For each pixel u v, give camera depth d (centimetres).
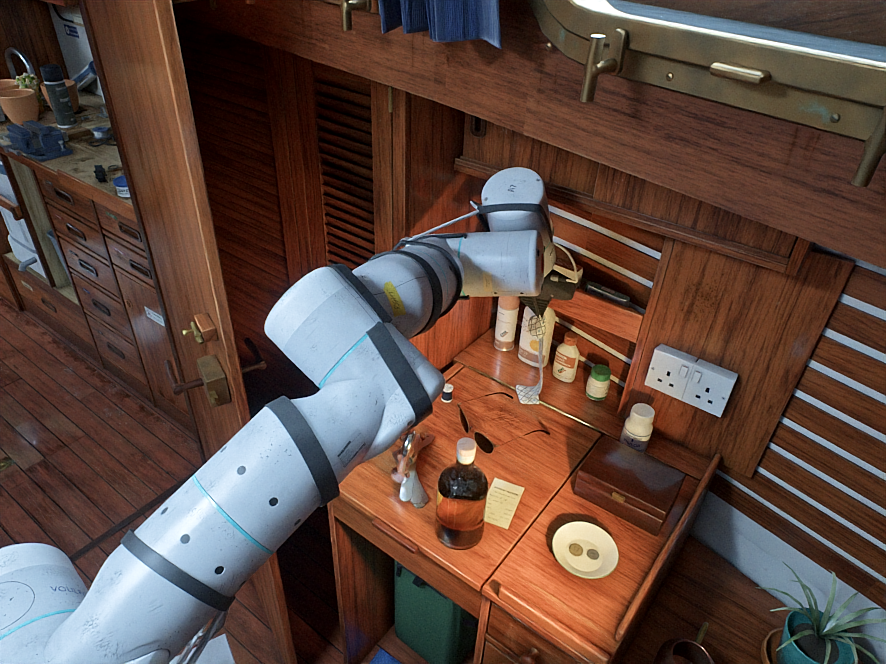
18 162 225.3
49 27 255.7
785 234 87.9
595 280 133.9
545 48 58.6
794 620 110.8
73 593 57.3
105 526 197.4
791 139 45.2
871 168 37.2
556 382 141.9
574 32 53.3
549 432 127.8
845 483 107.4
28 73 237.6
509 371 144.5
